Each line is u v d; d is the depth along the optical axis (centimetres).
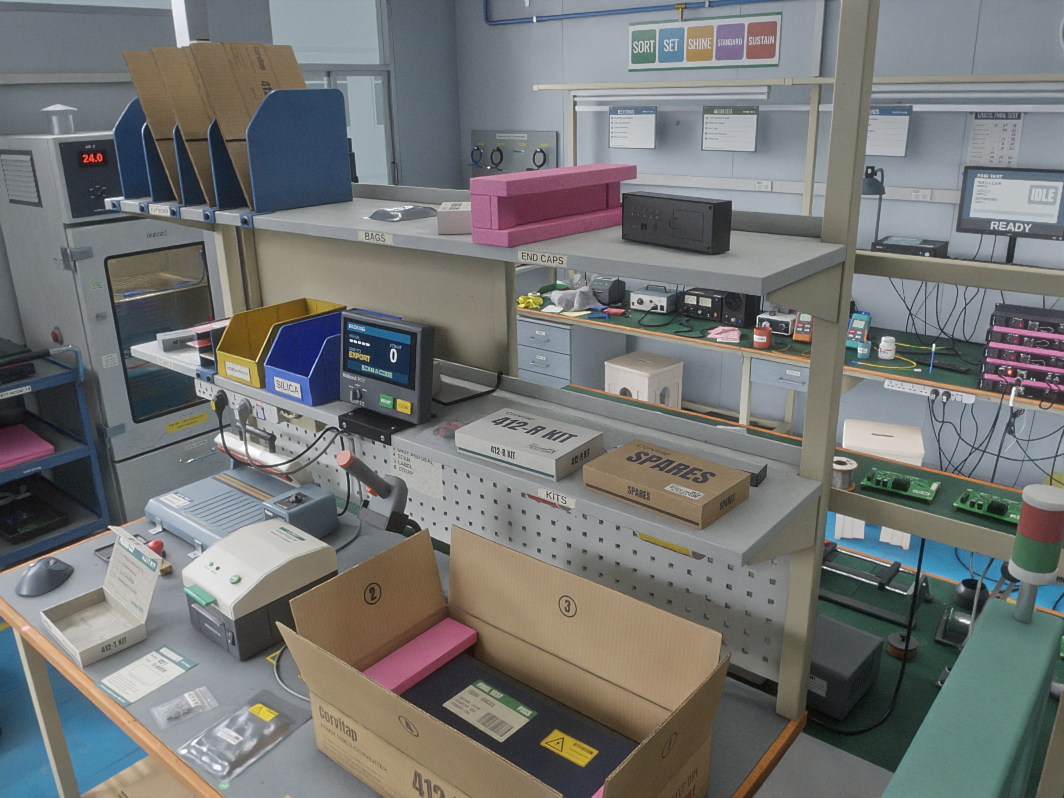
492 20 533.3
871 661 153.8
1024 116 365.0
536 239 120.5
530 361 491.4
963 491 136.7
